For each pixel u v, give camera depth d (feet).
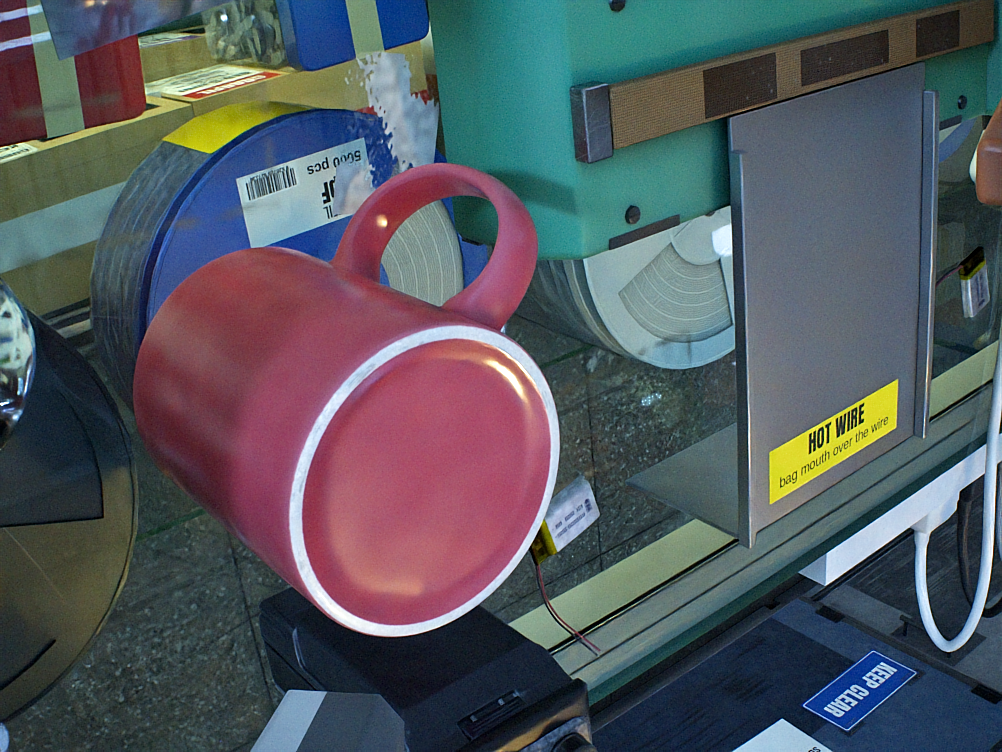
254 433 0.917
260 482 0.905
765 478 1.415
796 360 1.390
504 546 1.026
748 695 6.396
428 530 0.970
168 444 1.054
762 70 1.218
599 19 1.092
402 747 0.289
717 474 1.560
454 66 1.172
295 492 0.873
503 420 0.988
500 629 1.159
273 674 1.281
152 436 1.088
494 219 1.206
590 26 1.088
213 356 0.998
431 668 1.114
